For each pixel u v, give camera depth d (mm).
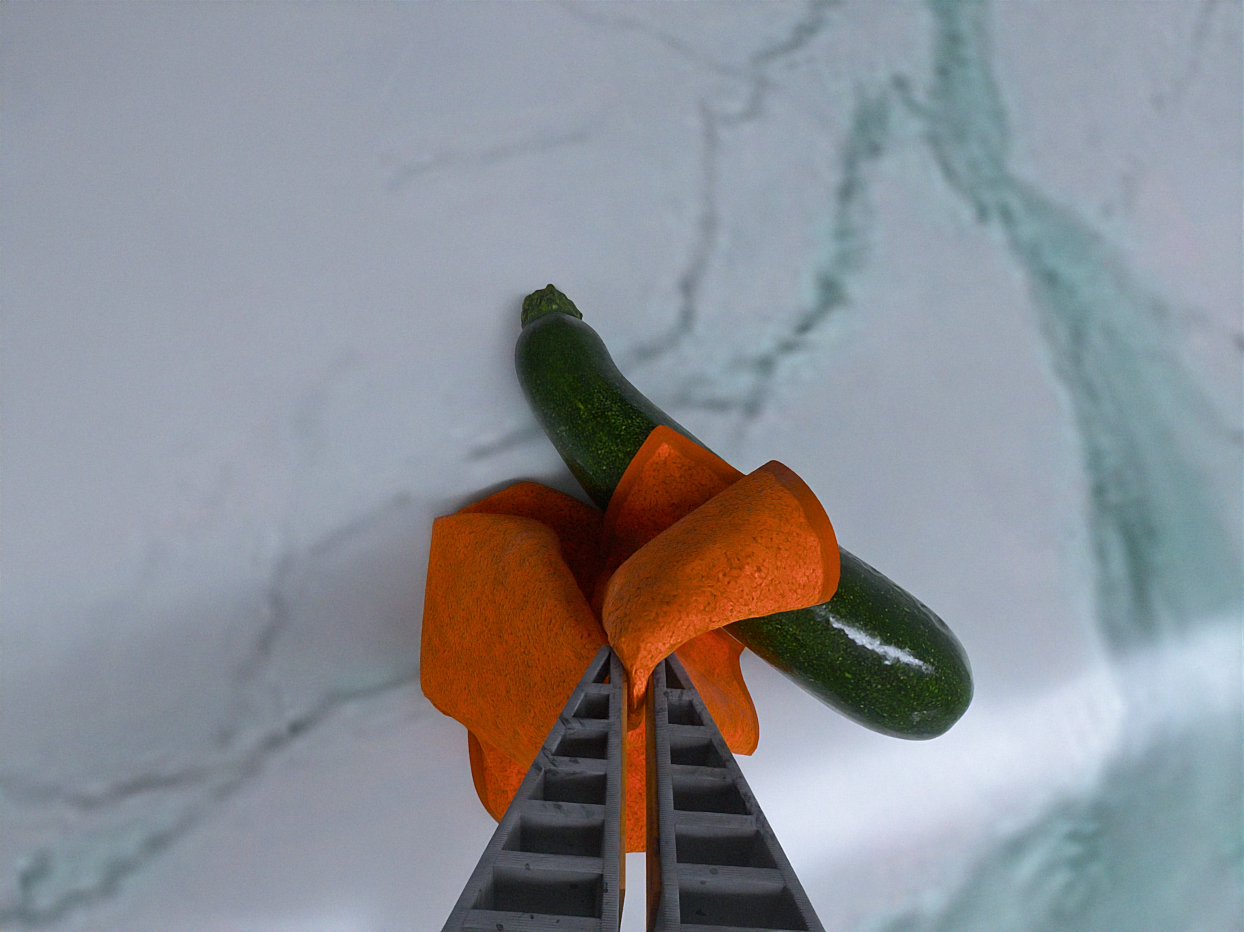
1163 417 294
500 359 292
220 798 264
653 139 308
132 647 272
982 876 266
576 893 115
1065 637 280
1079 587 283
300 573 277
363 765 267
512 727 206
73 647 271
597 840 124
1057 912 264
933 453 290
